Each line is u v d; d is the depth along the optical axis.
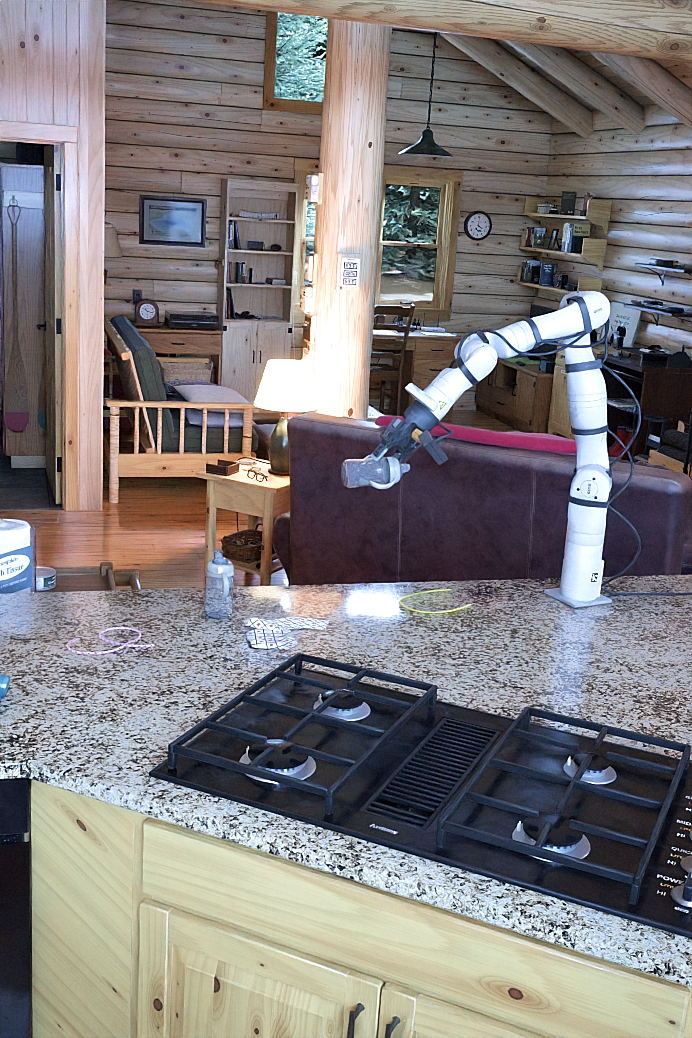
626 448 2.847
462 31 4.195
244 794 1.847
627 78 8.030
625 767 2.023
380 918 1.726
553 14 4.190
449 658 2.479
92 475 6.737
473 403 10.992
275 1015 1.851
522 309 10.862
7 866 1.964
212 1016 1.908
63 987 2.061
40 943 2.059
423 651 2.508
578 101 9.699
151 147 9.612
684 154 8.430
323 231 5.703
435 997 1.739
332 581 4.819
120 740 2.017
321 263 5.742
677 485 3.965
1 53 6.010
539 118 10.398
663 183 8.697
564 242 9.795
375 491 4.572
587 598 2.881
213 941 1.869
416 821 1.802
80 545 6.126
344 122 5.536
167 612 2.639
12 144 9.314
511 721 2.174
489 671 2.423
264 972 1.839
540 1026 1.652
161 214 9.752
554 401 9.597
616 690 2.369
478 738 2.096
